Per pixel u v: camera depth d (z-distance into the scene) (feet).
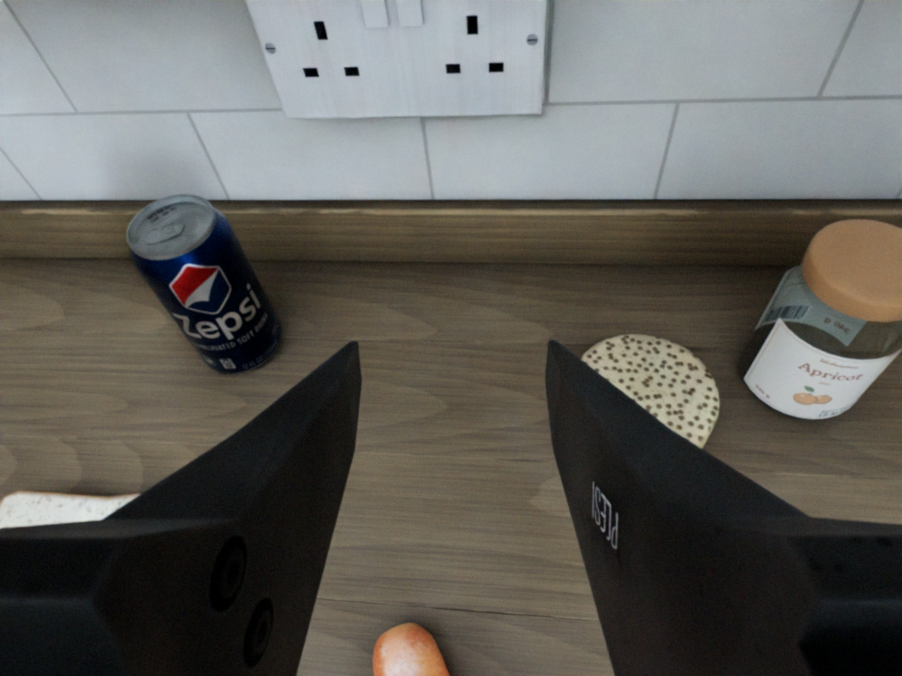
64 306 1.620
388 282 1.573
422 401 1.362
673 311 1.446
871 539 0.168
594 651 1.050
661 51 1.117
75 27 1.184
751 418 1.273
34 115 1.363
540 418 1.314
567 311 1.472
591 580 0.340
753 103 1.184
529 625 1.082
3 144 1.440
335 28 1.021
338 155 1.377
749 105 1.188
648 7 1.057
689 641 0.231
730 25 1.069
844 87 1.141
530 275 1.547
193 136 1.370
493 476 1.247
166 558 0.191
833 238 1.059
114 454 1.351
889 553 0.164
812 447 1.226
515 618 1.091
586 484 0.333
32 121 1.377
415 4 0.969
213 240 1.168
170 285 1.170
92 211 1.557
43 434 1.396
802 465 1.207
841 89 1.145
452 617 1.100
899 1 1.013
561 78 1.178
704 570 0.215
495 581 1.130
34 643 0.165
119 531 0.189
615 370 1.289
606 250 1.495
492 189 1.416
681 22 1.072
